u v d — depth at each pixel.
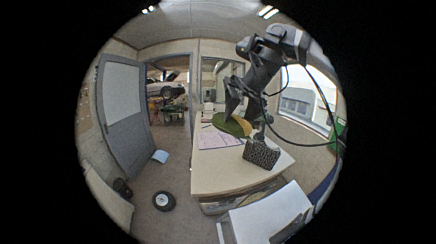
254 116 0.193
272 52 0.078
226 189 0.239
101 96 0.297
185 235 0.293
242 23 0.429
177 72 4.050
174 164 1.388
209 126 0.805
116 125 0.635
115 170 0.540
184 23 0.459
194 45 0.981
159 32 0.502
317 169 0.334
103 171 0.294
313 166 0.422
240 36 0.785
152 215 0.420
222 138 0.584
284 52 0.069
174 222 0.435
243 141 0.555
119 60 0.353
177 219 0.486
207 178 0.287
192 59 1.099
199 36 0.874
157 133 2.533
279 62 0.085
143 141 1.297
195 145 0.503
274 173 0.273
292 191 0.184
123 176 0.670
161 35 0.602
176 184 0.996
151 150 1.536
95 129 0.289
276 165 0.315
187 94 8.568
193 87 1.332
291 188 0.202
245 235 0.081
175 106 2.903
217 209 0.353
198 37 0.901
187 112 5.666
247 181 0.264
